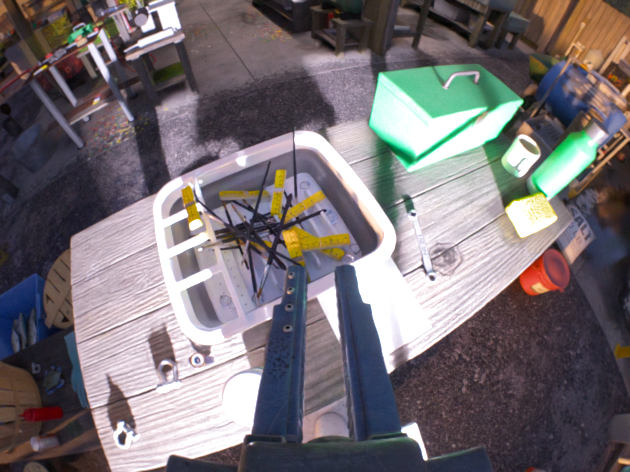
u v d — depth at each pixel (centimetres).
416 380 112.1
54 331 98.6
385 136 62.9
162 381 37.4
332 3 208.3
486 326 123.4
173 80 192.7
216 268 36.8
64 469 73.6
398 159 62.4
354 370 8.3
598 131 35.3
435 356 117.2
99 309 43.5
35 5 410.6
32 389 59.9
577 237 138.2
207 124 187.8
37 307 91.0
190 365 40.4
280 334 9.8
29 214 149.1
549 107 153.8
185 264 42.3
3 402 41.7
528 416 98.4
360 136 65.6
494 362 114.2
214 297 44.5
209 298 43.0
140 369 39.1
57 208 151.8
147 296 45.5
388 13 200.1
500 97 52.6
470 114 49.0
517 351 116.0
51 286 95.0
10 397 46.1
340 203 49.7
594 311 123.6
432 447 96.2
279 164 53.0
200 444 34.1
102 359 39.0
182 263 41.8
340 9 209.5
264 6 310.2
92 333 41.0
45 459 73.1
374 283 48.2
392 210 55.5
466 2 249.9
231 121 188.8
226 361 42.5
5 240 136.9
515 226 53.9
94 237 50.8
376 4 203.9
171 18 149.2
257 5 339.9
